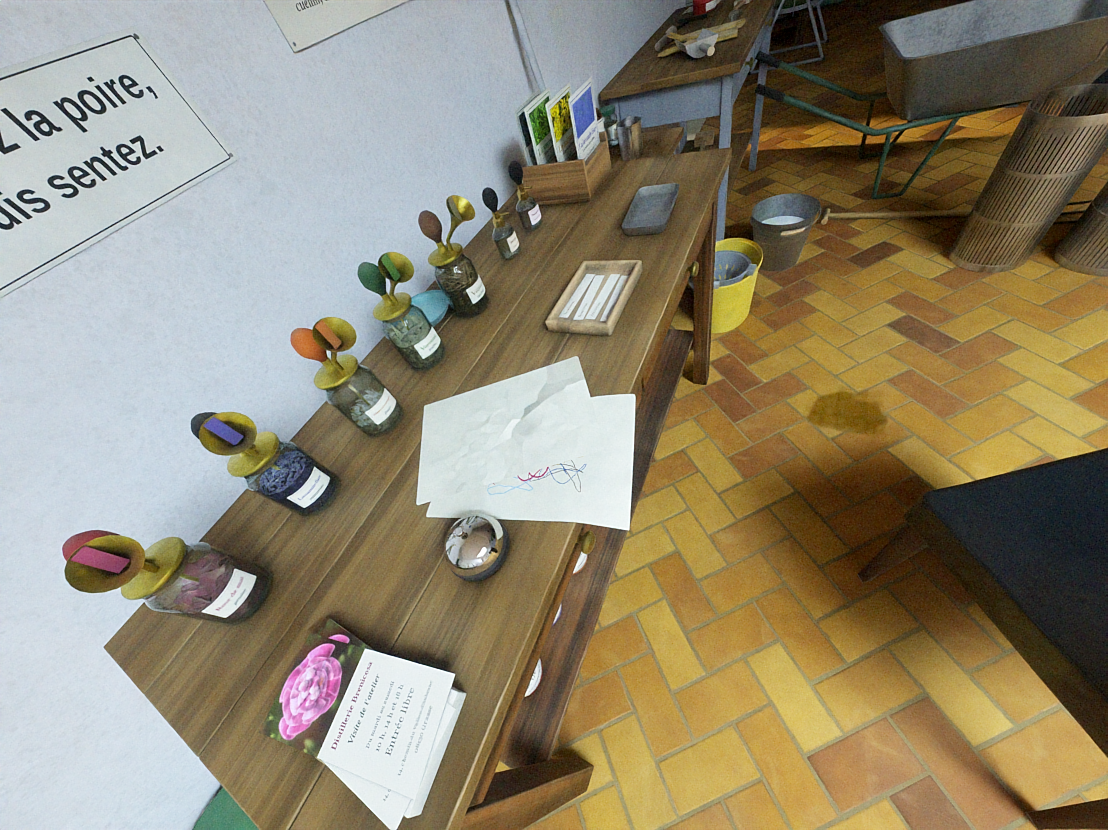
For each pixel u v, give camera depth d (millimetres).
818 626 1059
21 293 482
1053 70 1589
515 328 790
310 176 742
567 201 1074
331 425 758
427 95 932
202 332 643
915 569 1078
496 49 1099
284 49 672
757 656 1054
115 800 652
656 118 1635
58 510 540
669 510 1361
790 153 2620
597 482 529
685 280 946
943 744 872
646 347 659
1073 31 1475
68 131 490
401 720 395
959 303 1558
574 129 940
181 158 583
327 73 736
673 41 1747
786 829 858
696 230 831
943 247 1758
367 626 491
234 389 696
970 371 1378
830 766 897
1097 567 629
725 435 1479
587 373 658
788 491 1293
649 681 1083
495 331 802
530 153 1048
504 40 1120
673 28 1778
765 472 1352
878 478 1243
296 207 731
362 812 378
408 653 458
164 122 561
